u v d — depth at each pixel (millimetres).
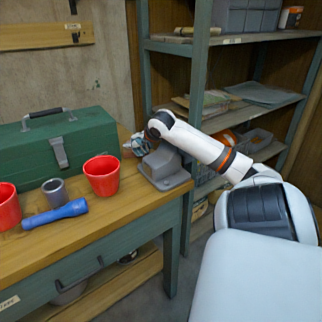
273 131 1781
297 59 1454
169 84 1310
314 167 1603
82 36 832
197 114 847
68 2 772
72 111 805
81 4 798
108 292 1018
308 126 1542
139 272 1098
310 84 1351
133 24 1021
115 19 891
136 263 1147
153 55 1158
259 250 131
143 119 1225
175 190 684
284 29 1163
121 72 1015
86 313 945
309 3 1292
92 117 754
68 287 548
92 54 903
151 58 1160
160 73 1237
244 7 928
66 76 883
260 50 1538
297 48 1431
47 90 866
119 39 939
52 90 877
